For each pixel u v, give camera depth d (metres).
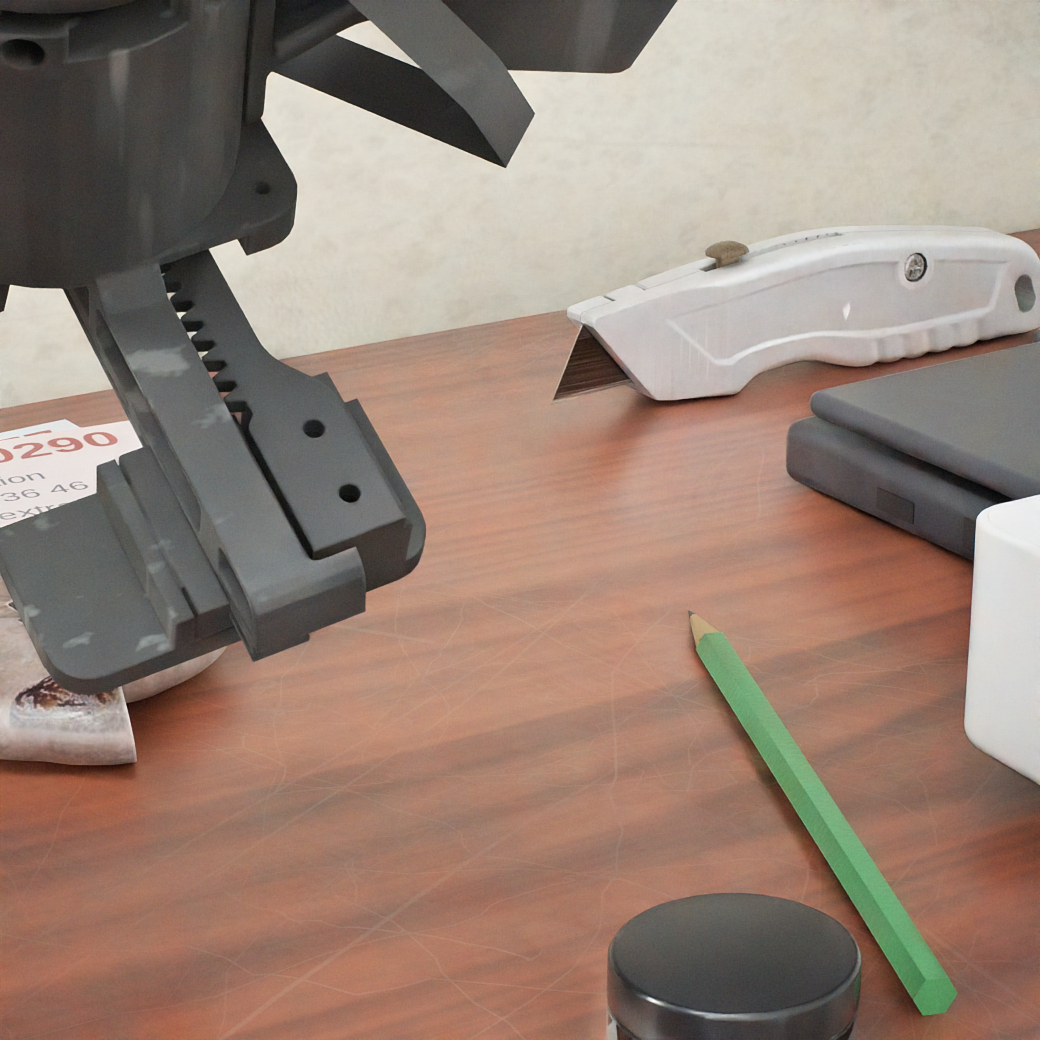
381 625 0.576
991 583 0.468
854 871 0.449
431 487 0.658
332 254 0.782
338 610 0.383
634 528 0.627
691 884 0.460
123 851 0.480
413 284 0.797
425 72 0.389
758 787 0.495
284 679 0.551
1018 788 0.489
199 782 0.506
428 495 0.653
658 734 0.519
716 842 0.475
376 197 0.783
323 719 0.531
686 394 0.712
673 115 0.823
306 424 0.399
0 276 0.396
